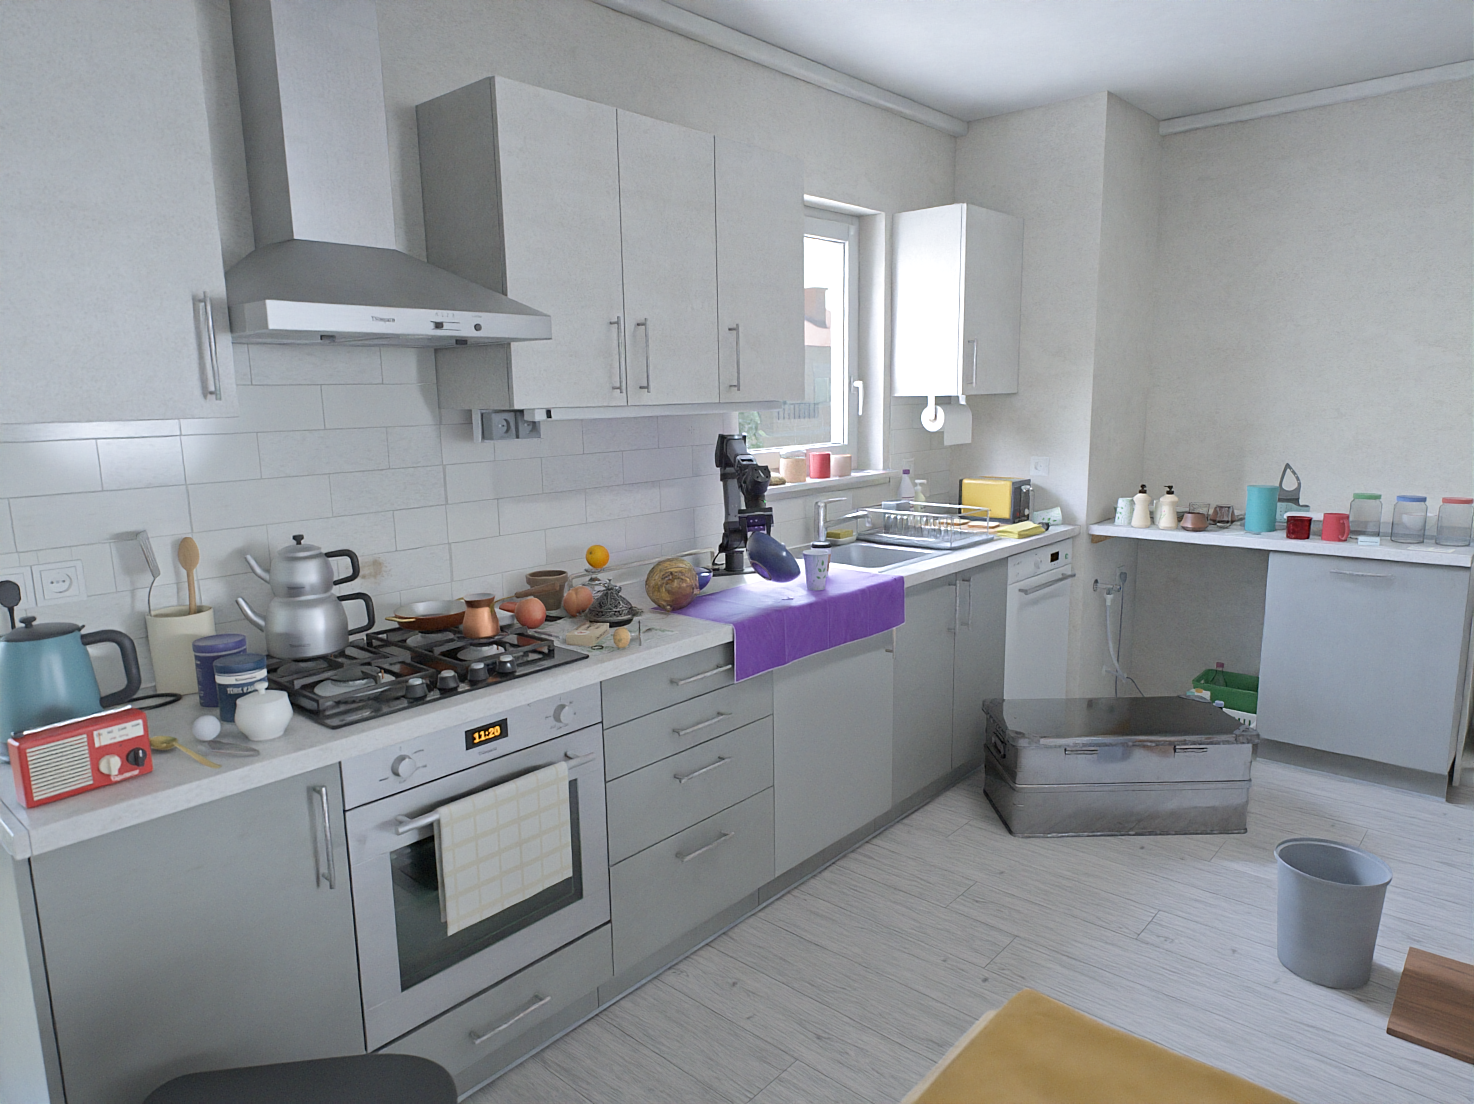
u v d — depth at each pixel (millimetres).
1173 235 4197
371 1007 1778
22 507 1787
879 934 2617
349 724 1713
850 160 3580
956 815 3332
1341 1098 2000
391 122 2245
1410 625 3318
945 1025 2242
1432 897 2765
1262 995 2335
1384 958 2478
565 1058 2153
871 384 3939
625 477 2895
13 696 1538
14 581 1782
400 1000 1823
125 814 1409
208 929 1543
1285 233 3915
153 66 1594
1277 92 3760
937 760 3331
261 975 1616
